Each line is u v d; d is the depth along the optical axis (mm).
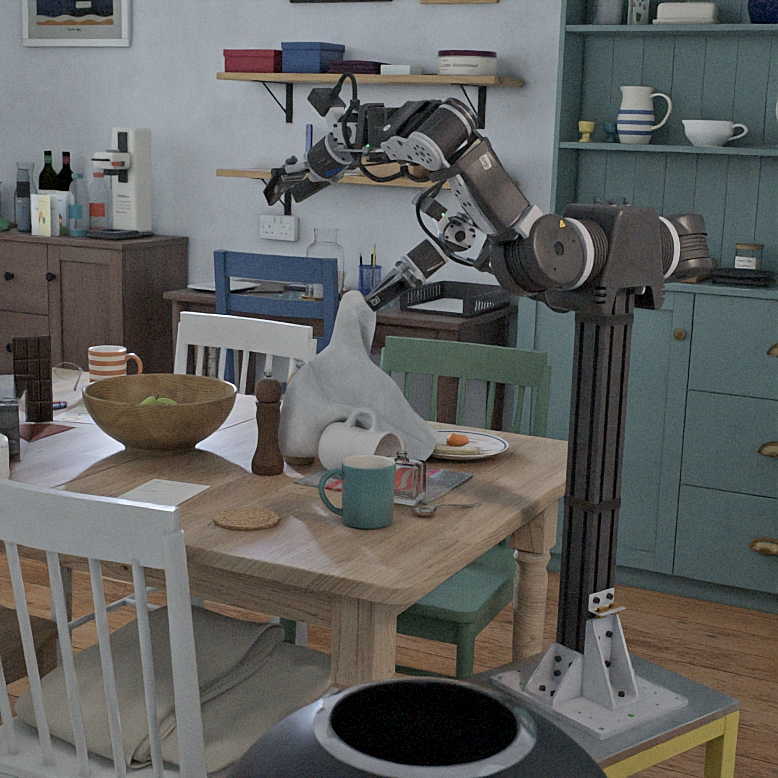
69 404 2675
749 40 3809
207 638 2083
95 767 1782
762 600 3682
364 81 4170
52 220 4732
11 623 2274
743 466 3611
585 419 1925
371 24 4397
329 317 3817
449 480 2178
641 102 3855
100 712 1835
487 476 2225
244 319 3056
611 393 1910
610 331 1896
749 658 3357
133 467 2212
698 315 3599
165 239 4738
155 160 4901
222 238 4820
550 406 3856
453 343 2813
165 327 4817
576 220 1818
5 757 1802
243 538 1856
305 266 3804
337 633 1813
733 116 3866
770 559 3620
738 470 3620
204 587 1939
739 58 3830
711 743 2027
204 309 4323
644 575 3833
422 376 4531
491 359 2780
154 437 2227
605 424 1923
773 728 2966
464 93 4127
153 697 1651
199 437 2275
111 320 4607
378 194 4492
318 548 1823
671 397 3673
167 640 2046
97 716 1829
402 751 1239
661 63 3937
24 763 1787
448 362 2825
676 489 3711
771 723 2991
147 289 4692
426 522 1957
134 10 4832
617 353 1903
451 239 2189
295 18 4527
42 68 5076
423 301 4250
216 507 2000
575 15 3936
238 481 2147
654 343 3678
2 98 5194
